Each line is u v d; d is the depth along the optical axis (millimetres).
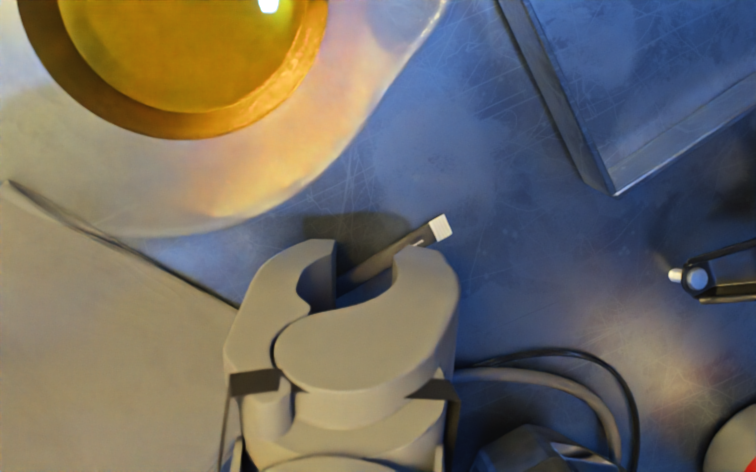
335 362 185
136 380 318
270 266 239
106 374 313
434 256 266
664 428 406
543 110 316
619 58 310
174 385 321
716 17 312
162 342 312
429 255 266
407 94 300
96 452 328
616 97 316
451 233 327
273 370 180
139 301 301
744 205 359
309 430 178
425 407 187
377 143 305
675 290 369
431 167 315
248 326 200
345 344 193
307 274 243
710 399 406
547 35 299
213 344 318
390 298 218
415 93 300
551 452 325
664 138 322
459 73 301
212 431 334
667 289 368
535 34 272
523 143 320
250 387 173
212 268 311
